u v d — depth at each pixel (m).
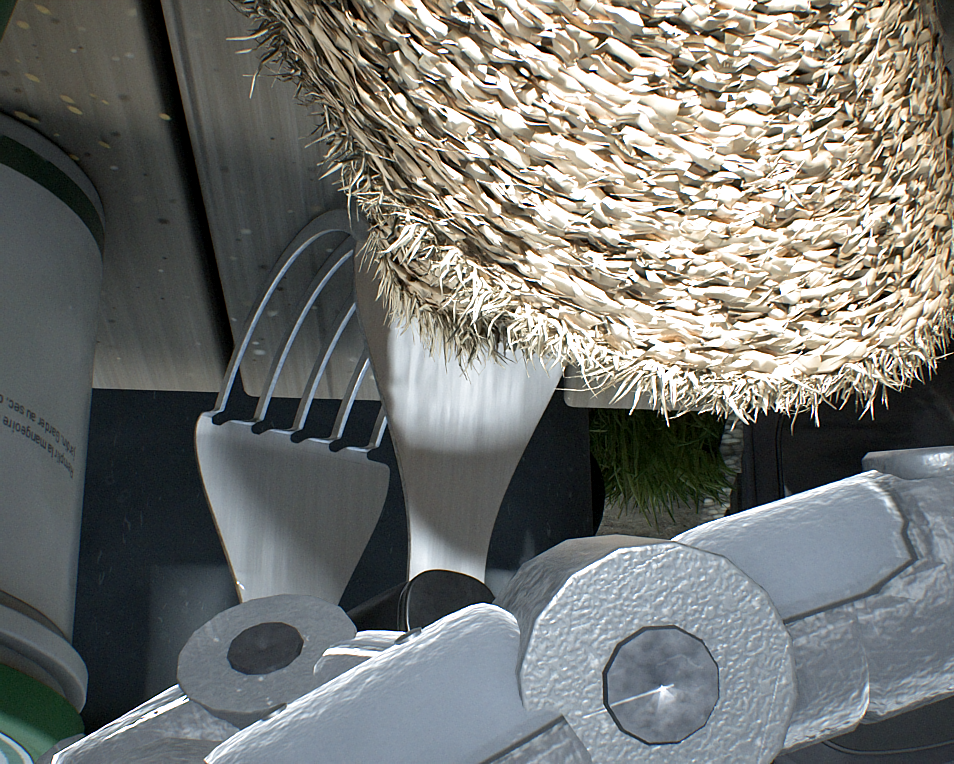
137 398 0.850
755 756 0.127
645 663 0.126
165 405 0.848
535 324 0.338
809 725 0.131
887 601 0.130
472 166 0.306
